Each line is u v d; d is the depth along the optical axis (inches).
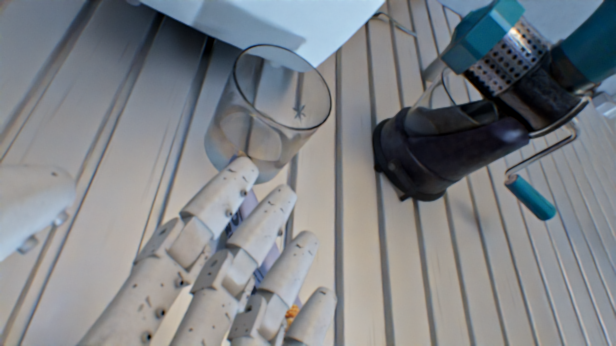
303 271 5.25
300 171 13.84
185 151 11.82
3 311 7.79
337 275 12.84
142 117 11.64
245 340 4.33
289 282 5.01
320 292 5.48
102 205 9.80
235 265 4.52
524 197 15.58
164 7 11.93
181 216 4.42
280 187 5.39
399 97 20.48
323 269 12.27
